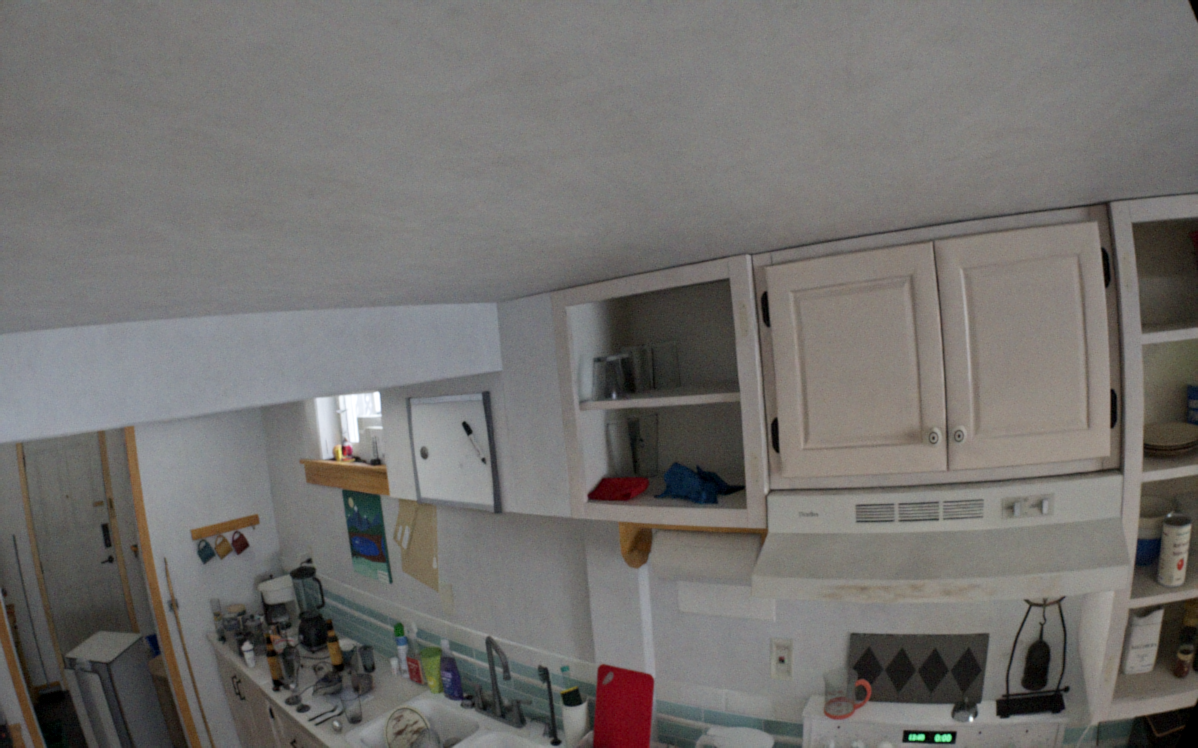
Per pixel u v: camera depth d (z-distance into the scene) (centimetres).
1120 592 72.6
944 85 33.9
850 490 110.2
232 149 31.7
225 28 19.6
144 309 75.4
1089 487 77.5
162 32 18.0
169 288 65.7
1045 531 81.9
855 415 107.8
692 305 161.8
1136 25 19.9
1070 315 80.4
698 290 160.4
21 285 42.9
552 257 96.8
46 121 19.5
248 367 103.2
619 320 169.9
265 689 229.6
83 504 385.3
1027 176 59.4
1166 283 84.5
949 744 115.1
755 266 120.4
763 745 138.9
